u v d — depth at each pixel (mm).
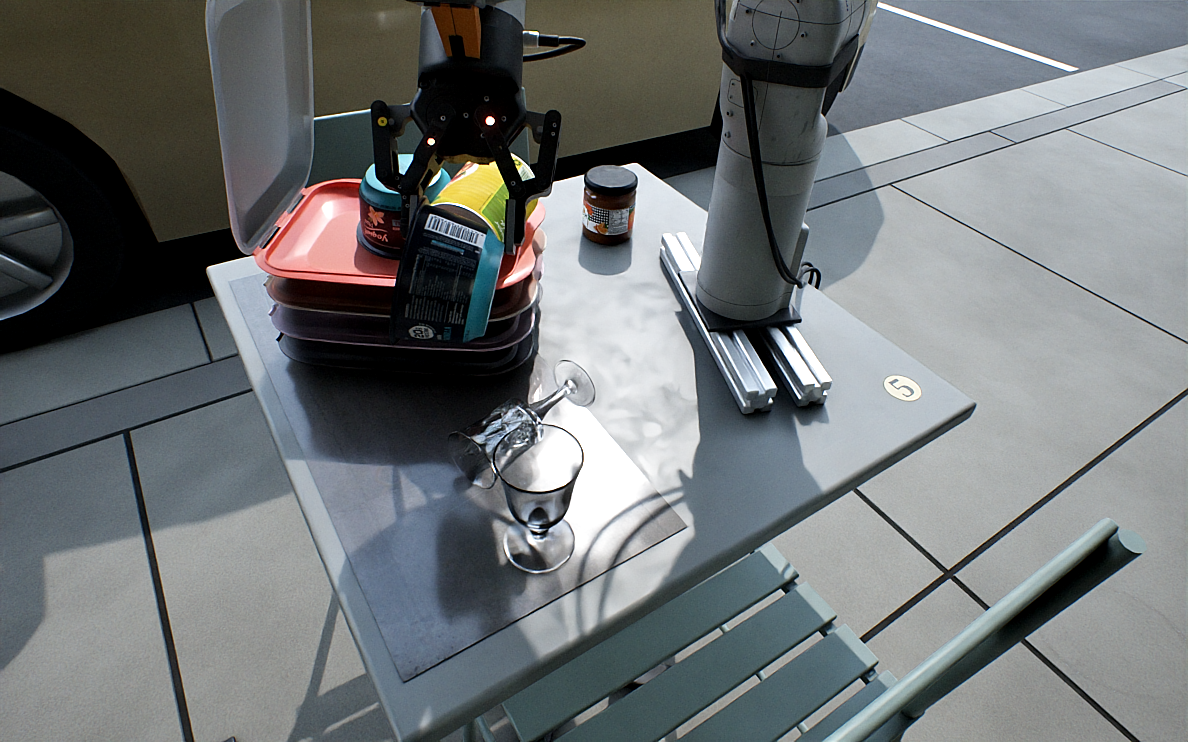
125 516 1383
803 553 1424
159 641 1200
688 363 717
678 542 553
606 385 684
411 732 433
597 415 653
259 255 611
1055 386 1877
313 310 610
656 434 639
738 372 667
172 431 1556
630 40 2129
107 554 1318
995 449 1683
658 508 575
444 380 673
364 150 985
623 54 2146
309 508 553
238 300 746
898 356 749
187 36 1524
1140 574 1437
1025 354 1975
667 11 2144
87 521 1369
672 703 735
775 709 737
